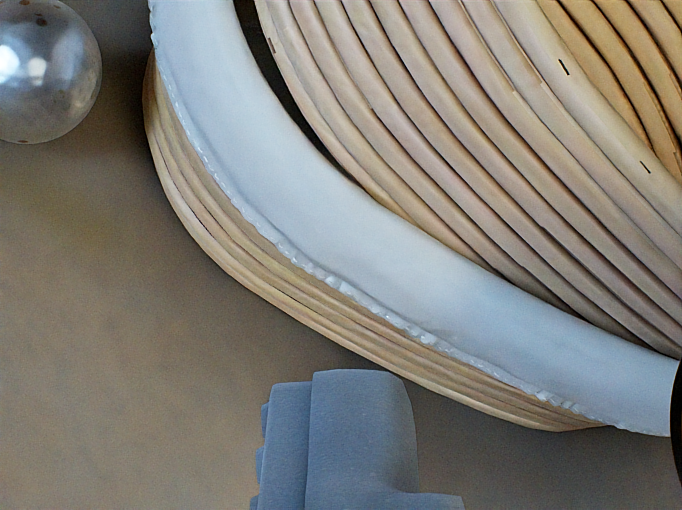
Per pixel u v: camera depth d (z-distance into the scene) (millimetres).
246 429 599
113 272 599
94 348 582
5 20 570
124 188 617
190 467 581
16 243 584
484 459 648
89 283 592
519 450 659
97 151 618
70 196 603
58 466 556
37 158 603
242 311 620
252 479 592
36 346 571
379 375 159
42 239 590
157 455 577
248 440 598
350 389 155
